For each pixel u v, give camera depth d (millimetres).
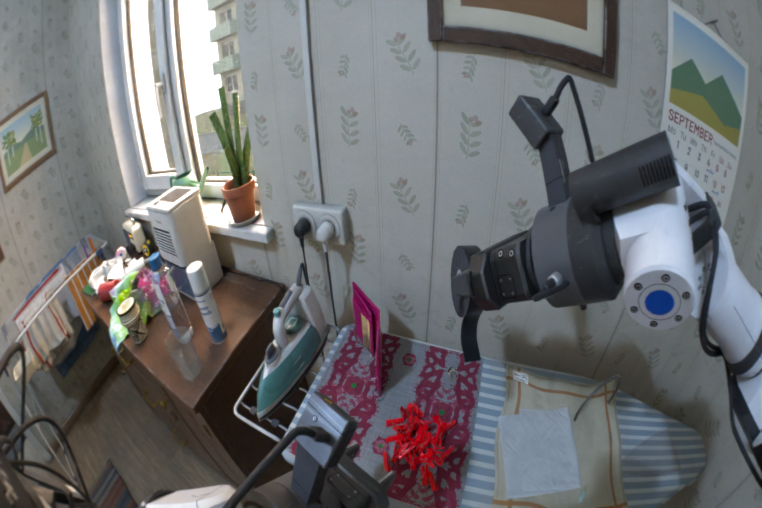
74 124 1070
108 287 840
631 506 336
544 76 425
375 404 603
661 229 132
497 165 545
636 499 341
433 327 804
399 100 554
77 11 654
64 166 1070
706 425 371
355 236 754
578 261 205
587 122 427
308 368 688
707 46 192
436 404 594
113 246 1585
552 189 239
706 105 253
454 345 808
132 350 696
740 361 105
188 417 755
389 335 746
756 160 198
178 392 607
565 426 503
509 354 753
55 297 925
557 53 380
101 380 1528
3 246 632
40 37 523
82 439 1146
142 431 1331
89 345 1434
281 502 220
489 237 625
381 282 795
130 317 664
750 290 96
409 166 617
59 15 601
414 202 653
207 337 750
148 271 925
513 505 417
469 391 610
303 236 727
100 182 1264
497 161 541
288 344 650
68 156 1086
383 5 463
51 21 557
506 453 493
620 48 325
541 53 393
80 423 1229
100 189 1306
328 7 494
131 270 962
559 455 463
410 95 541
